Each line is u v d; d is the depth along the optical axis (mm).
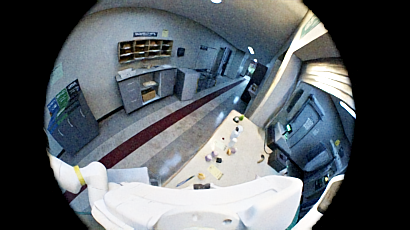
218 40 2997
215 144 709
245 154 698
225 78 5826
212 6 657
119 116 1605
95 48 433
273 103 799
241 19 830
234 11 640
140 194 57
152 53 1585
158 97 2256
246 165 620
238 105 3313
